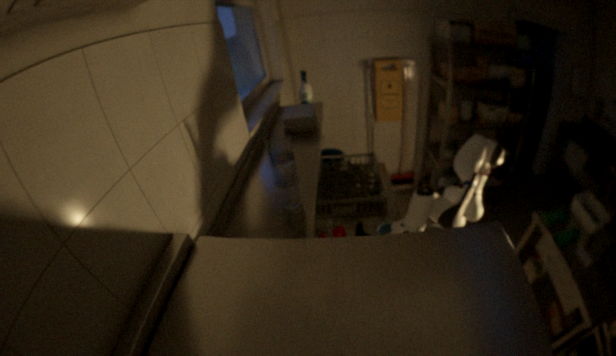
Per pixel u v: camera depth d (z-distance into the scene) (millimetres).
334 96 2268
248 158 1019
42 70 206
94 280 283
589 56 1232
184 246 488
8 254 142
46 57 212
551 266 803
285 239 500
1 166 150
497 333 227
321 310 353
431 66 1912
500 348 204
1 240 136
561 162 2149
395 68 1971
